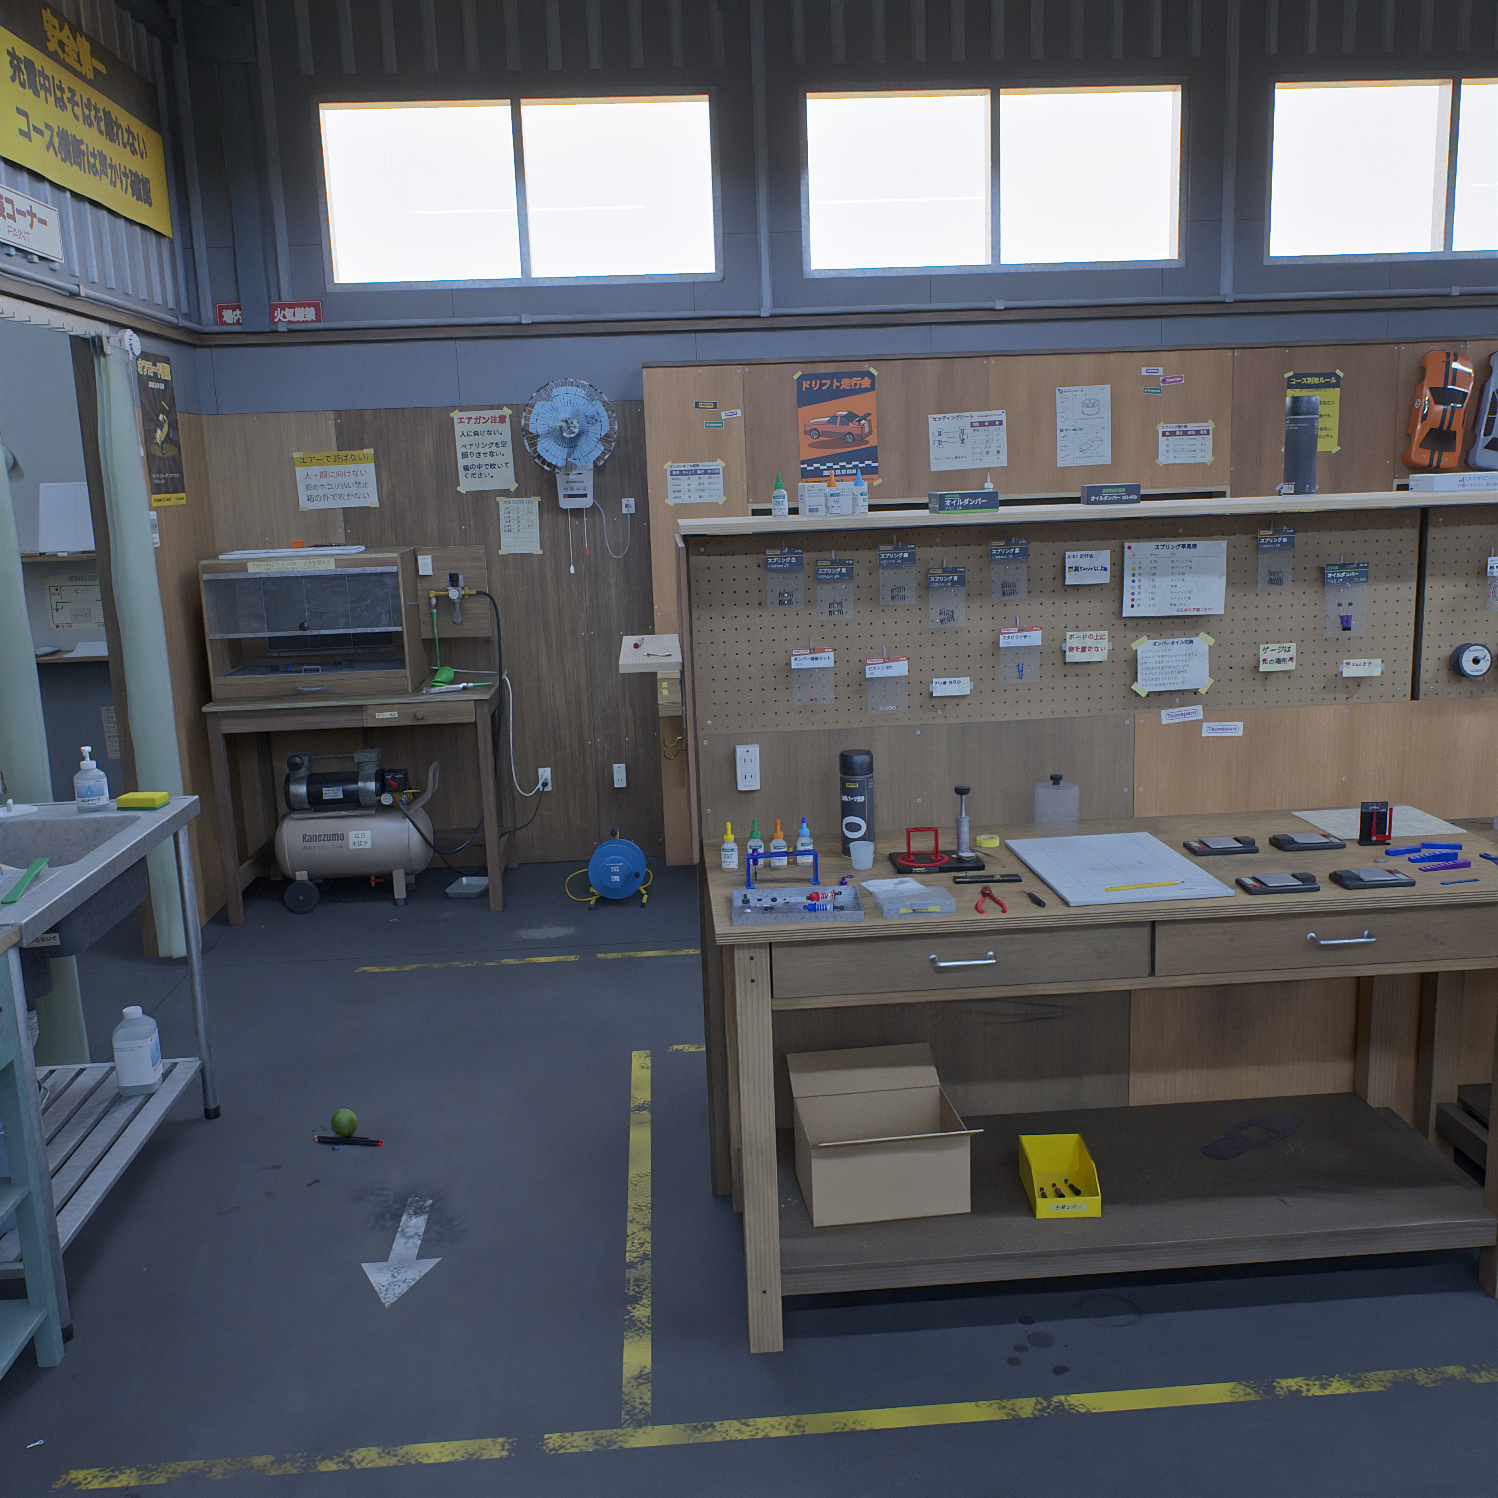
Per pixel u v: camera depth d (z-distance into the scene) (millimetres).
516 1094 3721
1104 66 5479
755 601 2925
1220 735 3044
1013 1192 2811
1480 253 5727
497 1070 3876
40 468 5499
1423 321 5743
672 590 5600
